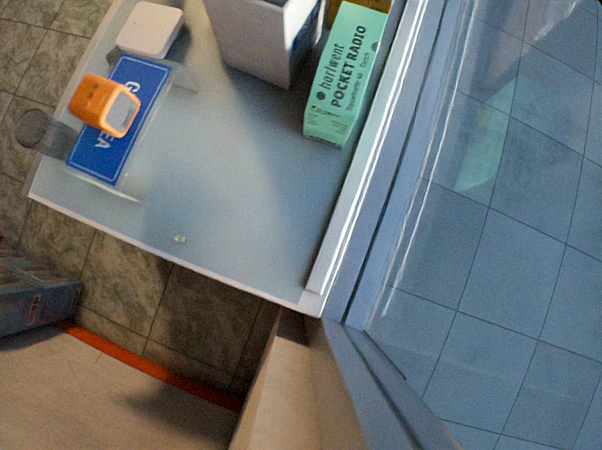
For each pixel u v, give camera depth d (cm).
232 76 52.5
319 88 39.0
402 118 55.0
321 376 34.5
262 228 50.7
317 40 51.7
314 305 49.9
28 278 85.6
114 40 53.3
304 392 34.2
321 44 52.9
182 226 50.8
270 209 50.9
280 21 34.5
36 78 110.5
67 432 56.0
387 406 22.8
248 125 51.9
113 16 53.6
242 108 52.1
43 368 71.9
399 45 51.0
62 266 105.2
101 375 81.8
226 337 103.5
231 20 38.4
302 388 35.2
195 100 52.2
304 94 52.2
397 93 52.3
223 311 104.1
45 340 84.5
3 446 45.3
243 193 51.1
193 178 51.3
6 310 71.3
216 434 78.0
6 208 106.8
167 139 51.8
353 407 21.1
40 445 49.6
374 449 15.8
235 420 88.3
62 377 72.4
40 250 105.6
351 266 53.3
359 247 53.5
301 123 51.9
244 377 102.6
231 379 102.5
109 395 74.8
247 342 103.4
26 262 97.4
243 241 50.6
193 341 103.4
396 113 55.1
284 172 51.3
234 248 50.5
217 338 103.5
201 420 81.7
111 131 39.3
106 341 101.9
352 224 50.8
